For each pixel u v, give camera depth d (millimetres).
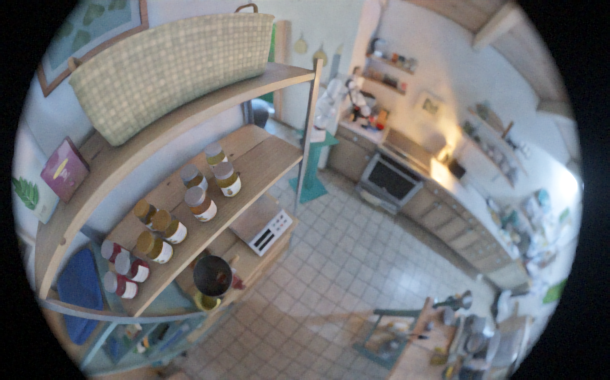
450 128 1398
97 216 263
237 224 860
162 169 486
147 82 127
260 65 283
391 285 1539
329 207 2183
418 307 1310
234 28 172
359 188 2189
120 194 346
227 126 668
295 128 3195
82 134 146
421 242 1901
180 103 202
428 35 864
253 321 1241
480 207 1255
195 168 411
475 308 1028
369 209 2209
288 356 1020
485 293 1131
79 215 72
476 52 557
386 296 1455
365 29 1030
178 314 431
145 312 281
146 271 273
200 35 141
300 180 754
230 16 147
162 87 154
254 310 1319
